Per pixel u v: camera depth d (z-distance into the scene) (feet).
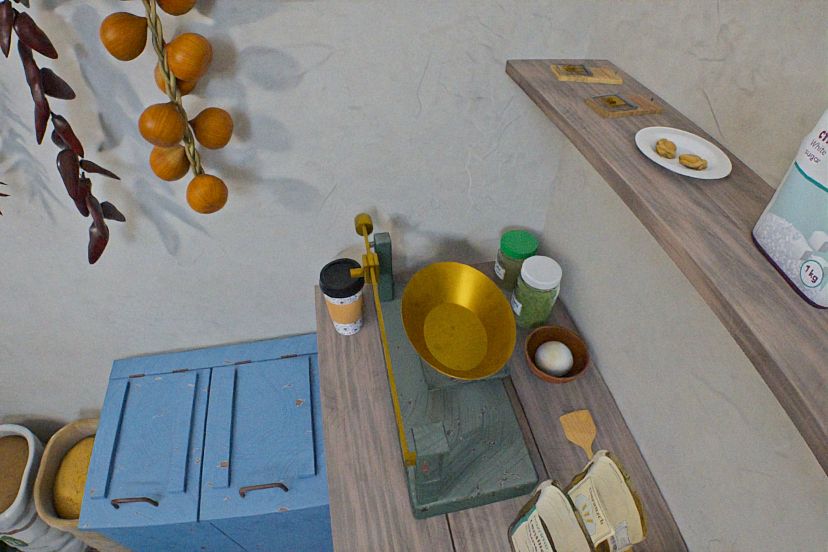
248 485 2.765
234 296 3.308
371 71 2.377
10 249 2.549
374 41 2.266
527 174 3.100
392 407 2.549
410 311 2.506
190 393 3.186
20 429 3.486
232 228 2.885
